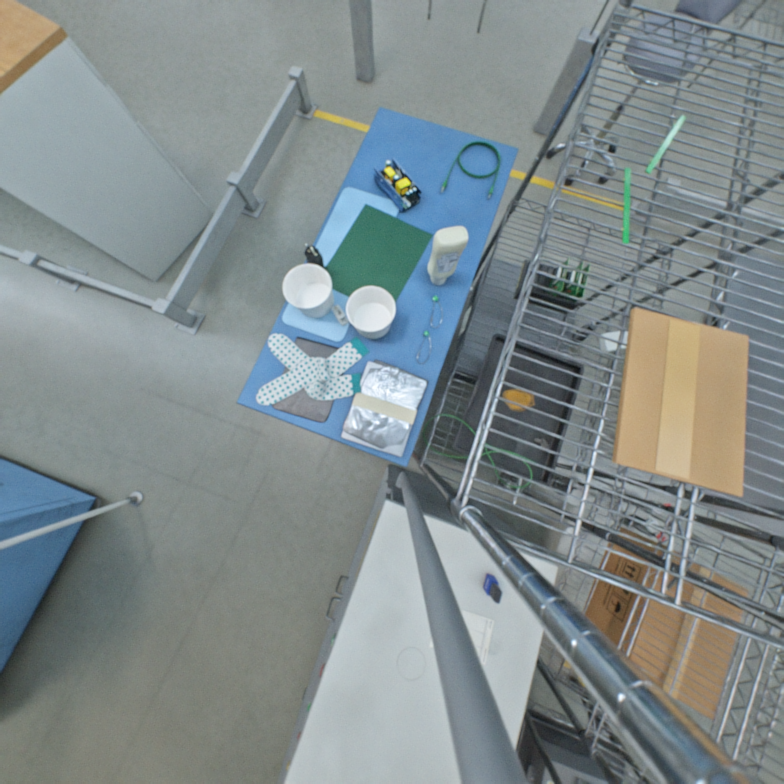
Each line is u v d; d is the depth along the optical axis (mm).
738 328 761
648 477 1380
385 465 1383
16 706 1188
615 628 862
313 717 575
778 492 681
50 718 1181
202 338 1501
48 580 1190
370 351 599
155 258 1490
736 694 1212
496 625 609
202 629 1246
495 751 118
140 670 1215
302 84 1642
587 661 116
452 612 208
